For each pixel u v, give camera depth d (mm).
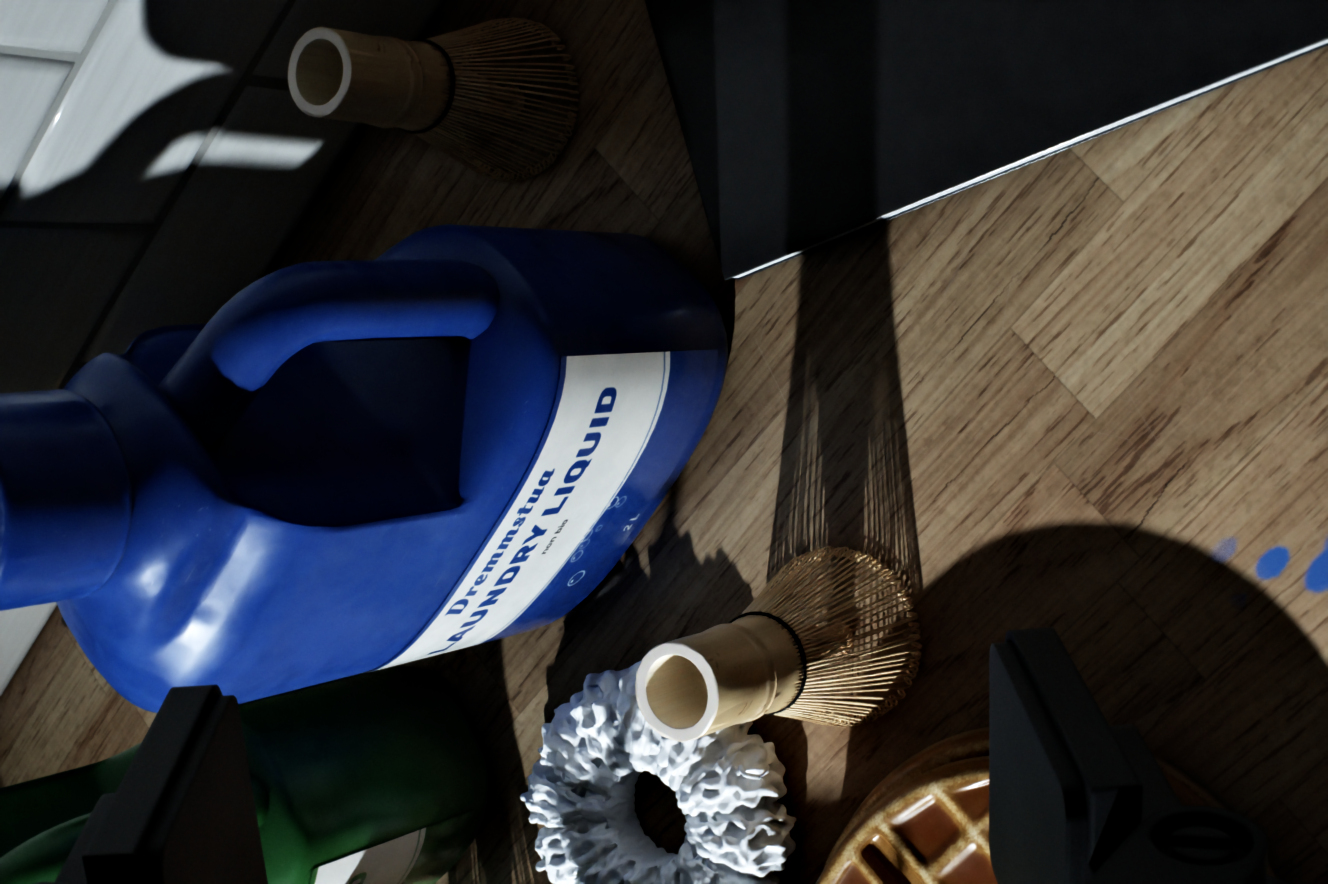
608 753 656
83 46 593
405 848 679
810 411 628
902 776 598
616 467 610
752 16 617
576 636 694
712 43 627
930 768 592
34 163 622
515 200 694
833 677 632
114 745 858
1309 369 531
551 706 704
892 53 588
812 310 625
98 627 509
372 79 599
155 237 702
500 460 552
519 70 652
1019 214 579
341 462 527
